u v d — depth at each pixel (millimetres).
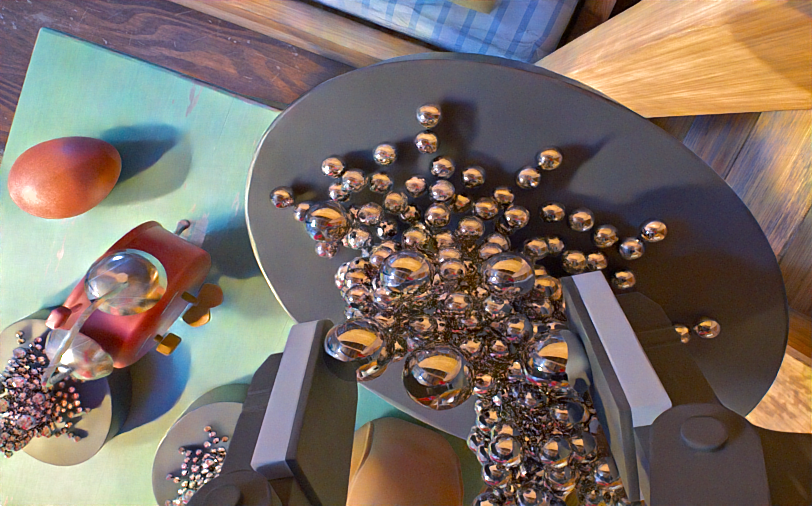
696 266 137
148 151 462
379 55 844
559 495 108
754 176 621
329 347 106
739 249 134
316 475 93
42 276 486
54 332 362
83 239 479
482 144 132
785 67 247
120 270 351
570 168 132
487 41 785
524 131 129
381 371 107
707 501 66
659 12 298
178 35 1262
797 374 244
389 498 396
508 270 106
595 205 134
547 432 108
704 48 264
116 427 493
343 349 104
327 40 843
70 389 463
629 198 133
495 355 115
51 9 1254
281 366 106
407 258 106
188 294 411
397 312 121
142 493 529
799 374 243
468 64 125
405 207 131
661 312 102
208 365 501
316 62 1269
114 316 368
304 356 107
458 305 111
